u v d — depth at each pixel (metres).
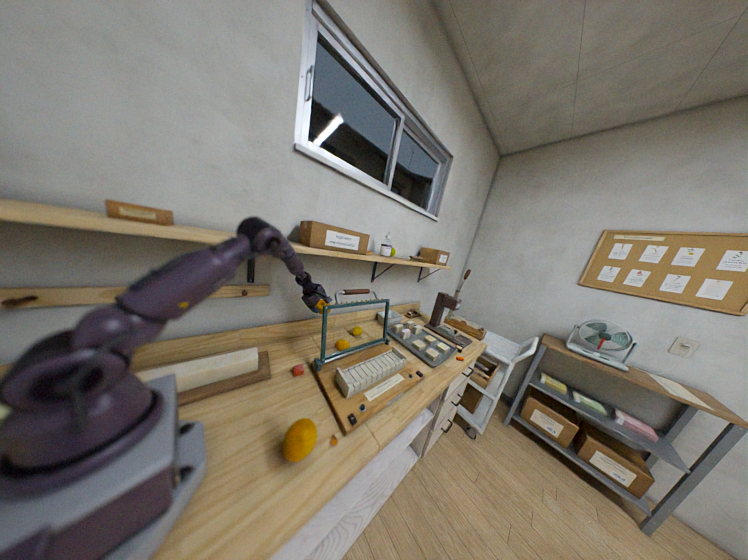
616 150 1.257
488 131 1.507
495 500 0.989
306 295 0.665
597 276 1.311
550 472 1.188
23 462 0.188
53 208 0.333
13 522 0.174
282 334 0.797
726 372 0.966
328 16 0.610
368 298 1.147
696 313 1.031
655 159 1.138
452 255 1.785
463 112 1.208
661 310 1.117
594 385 1.323
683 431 1.058
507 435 1.396
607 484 1.071
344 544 0.693
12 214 0.260
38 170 0.362
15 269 0.377
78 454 0.208
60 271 0.412
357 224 0.916
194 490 0.314
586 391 1.353
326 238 0.624
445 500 0.949
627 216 1.218
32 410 0.186
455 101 1.122
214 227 0.562
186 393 0.471
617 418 1.112
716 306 0.983
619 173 1.246
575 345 1.275
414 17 0.782
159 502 0.248
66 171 0.381
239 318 0.688
